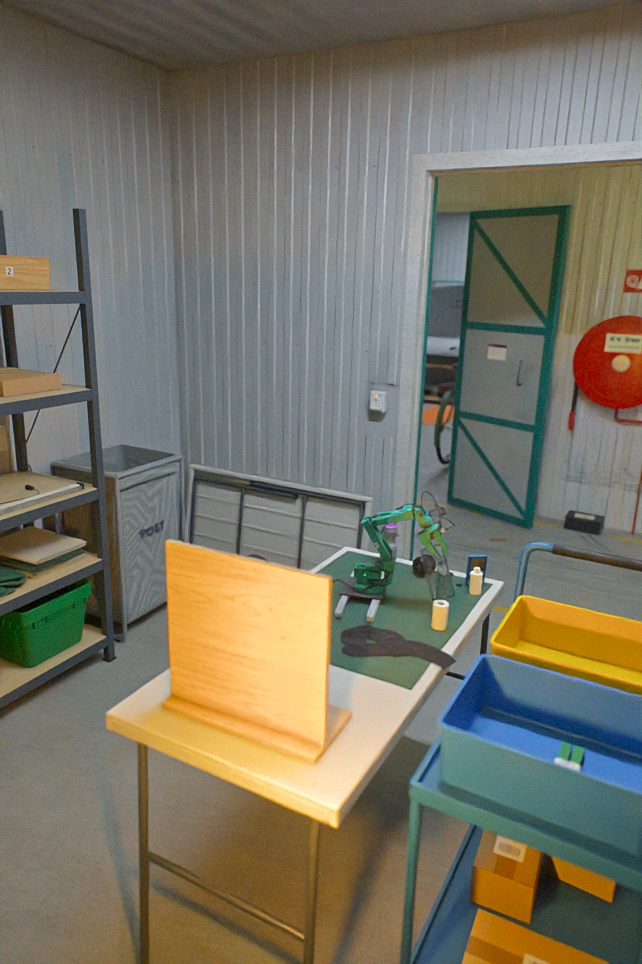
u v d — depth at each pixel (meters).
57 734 2.676
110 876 2.064
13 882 2.040
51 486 2.956
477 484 5.288
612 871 1.259
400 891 2.039
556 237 4.488
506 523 5.124
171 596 1.562
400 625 2.025
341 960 1.834
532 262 4.645
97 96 3.324
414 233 3.243
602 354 4.659
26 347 3.187
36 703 2.862
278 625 1.445
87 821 2.264
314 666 1.428
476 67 2.957
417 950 1.661
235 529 4.106
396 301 3.359
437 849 2.190
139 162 3.603
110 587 3.098
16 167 3.013
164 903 1.982
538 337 4.698
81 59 3.218
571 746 1.555
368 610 2.110
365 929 1.920
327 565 2.427
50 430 3.368
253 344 3.807
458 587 2.285
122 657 3.212
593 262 4.738
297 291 3.610
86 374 2.821
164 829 2.238
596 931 1.746
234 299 3.806
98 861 2.115
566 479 5.155
